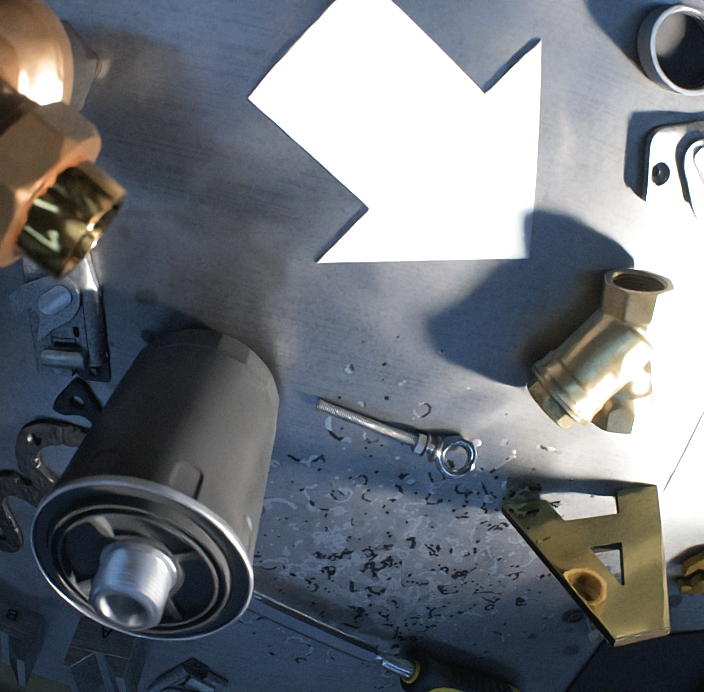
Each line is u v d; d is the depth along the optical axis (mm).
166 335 269
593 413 262
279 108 235
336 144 242
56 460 318
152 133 240
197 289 273
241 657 398
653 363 290
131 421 201
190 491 180
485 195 251
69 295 262
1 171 113
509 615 377
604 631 245
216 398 226
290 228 260
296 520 335
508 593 366
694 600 380
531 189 250
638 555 280
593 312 277
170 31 221
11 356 288
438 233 259
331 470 319
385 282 271
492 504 330
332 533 339
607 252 264
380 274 269
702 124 231
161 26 220
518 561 352
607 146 242
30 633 367
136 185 250
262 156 246
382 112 236
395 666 370
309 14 220
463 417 304
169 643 393
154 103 235
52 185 123
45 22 143
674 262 265
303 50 225
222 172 249
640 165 245
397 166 246
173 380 227
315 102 234
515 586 363
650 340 250
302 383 295
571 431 308
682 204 252
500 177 248
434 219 256
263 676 409
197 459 193
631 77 228
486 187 250
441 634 385
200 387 227
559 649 398
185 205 255
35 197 121
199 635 202
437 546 344
